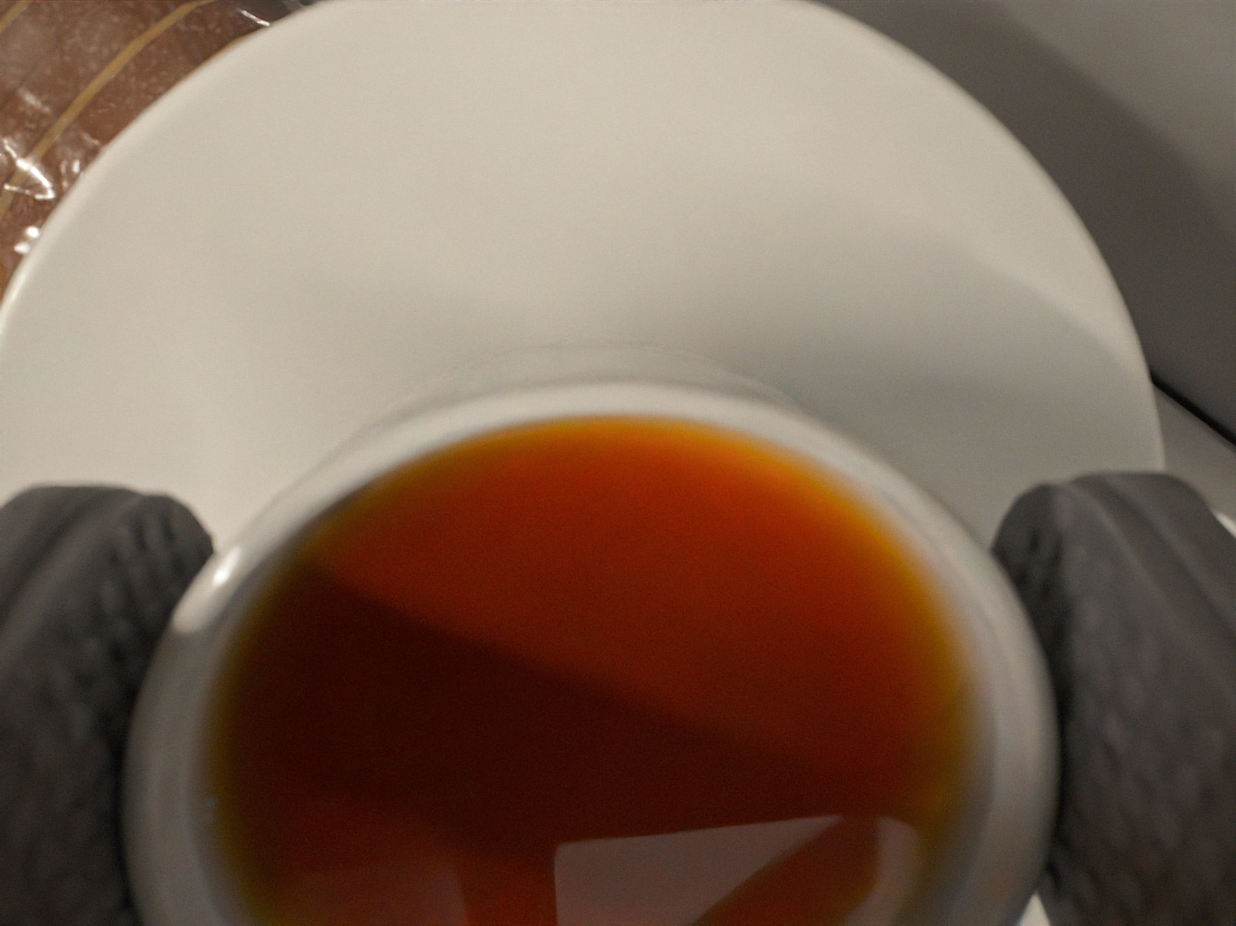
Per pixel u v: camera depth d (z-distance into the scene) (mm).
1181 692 68
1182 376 229
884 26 189
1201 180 162
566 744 86
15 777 65
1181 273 191
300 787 85
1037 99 175
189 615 72
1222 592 70
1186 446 229
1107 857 77
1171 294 200
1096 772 78
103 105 218
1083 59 157
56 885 69
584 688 85
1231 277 180
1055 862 86
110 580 77
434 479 78
